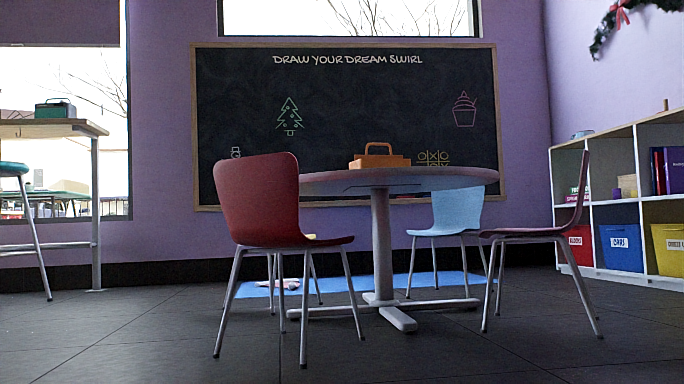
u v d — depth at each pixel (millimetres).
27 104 6058
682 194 2151
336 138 3631
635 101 2936
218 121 3540
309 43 3641
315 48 3656
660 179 2356
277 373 1202
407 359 1279
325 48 3665
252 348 1468
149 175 3483
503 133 3807
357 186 1813
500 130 3770
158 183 3486
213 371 1243
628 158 2822
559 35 3693
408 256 3652
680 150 2310
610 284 2529
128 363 1357
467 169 1585
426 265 3663
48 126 2969
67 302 2705
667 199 2296
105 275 3399
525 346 1362
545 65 3883
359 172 1517
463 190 2516
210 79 3553
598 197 2786
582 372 1115
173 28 3567
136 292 3039
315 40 3682
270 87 3599
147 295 2864
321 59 3656
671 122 2411
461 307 1933
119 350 1516
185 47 3568
